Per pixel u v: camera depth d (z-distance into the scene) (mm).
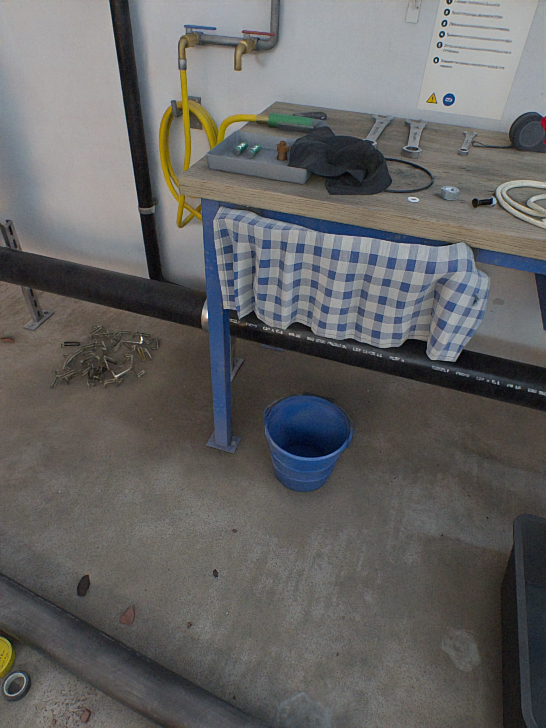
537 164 1039
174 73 1390
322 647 1063
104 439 1467
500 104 1191
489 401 1655
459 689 1012
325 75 1273
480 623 1113
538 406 1202
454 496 1367
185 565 1188
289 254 864
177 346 1804
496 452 1491
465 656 1060
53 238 1941
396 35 1170
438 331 853
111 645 974
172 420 1535
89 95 1512
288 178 895
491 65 1147
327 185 894
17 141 1703
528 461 1470
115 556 1198
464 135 1171
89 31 1388
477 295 826
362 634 1086
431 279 806
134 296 1408
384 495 1361
